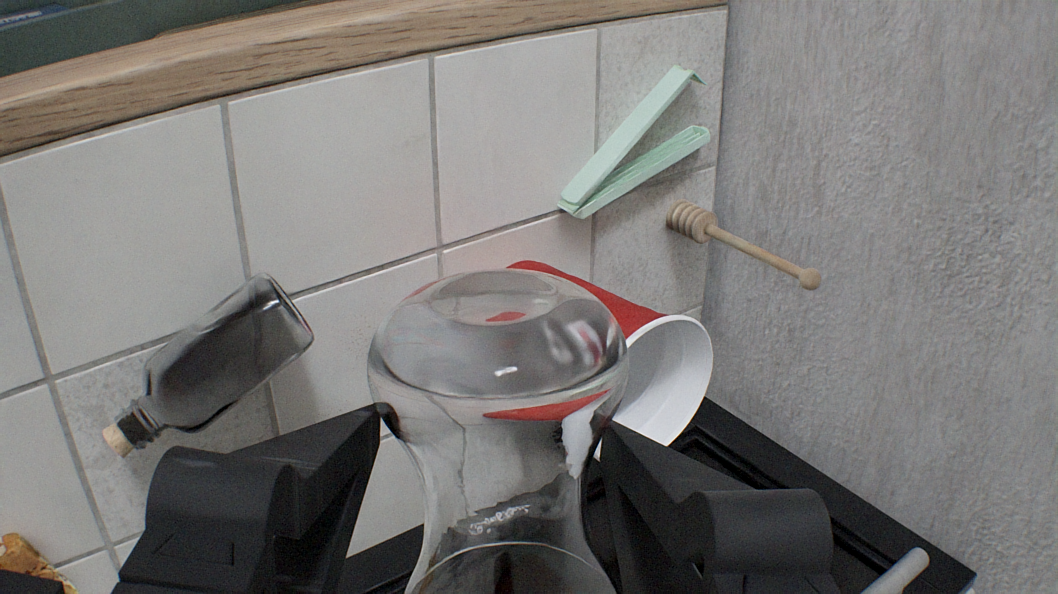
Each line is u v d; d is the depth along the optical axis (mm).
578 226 509
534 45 440
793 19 489
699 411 584
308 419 447
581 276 526
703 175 556
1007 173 408
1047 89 375
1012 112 395
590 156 493
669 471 167
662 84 499
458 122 432
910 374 495
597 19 457
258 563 122
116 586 112
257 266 396
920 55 429
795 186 528
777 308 570
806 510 134
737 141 555
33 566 363
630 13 468
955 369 468
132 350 373
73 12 649
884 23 441
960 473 481
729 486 160
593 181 482
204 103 351
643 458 175
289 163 386
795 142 517
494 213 468
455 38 410
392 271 443
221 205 373
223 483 128
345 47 379
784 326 569
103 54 346
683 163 541
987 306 440
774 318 574
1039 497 438
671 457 176
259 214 387
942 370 475
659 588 168
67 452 369
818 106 495
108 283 354
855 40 460
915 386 494
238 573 119
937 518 503
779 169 534
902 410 507
